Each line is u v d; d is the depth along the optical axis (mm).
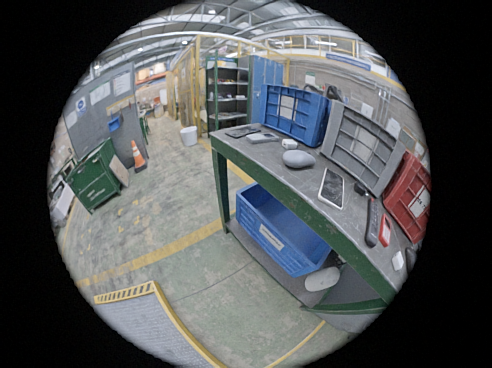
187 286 640
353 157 279
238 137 433
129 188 1333
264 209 955
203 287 655
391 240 109
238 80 1894
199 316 457
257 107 2116
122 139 1303
